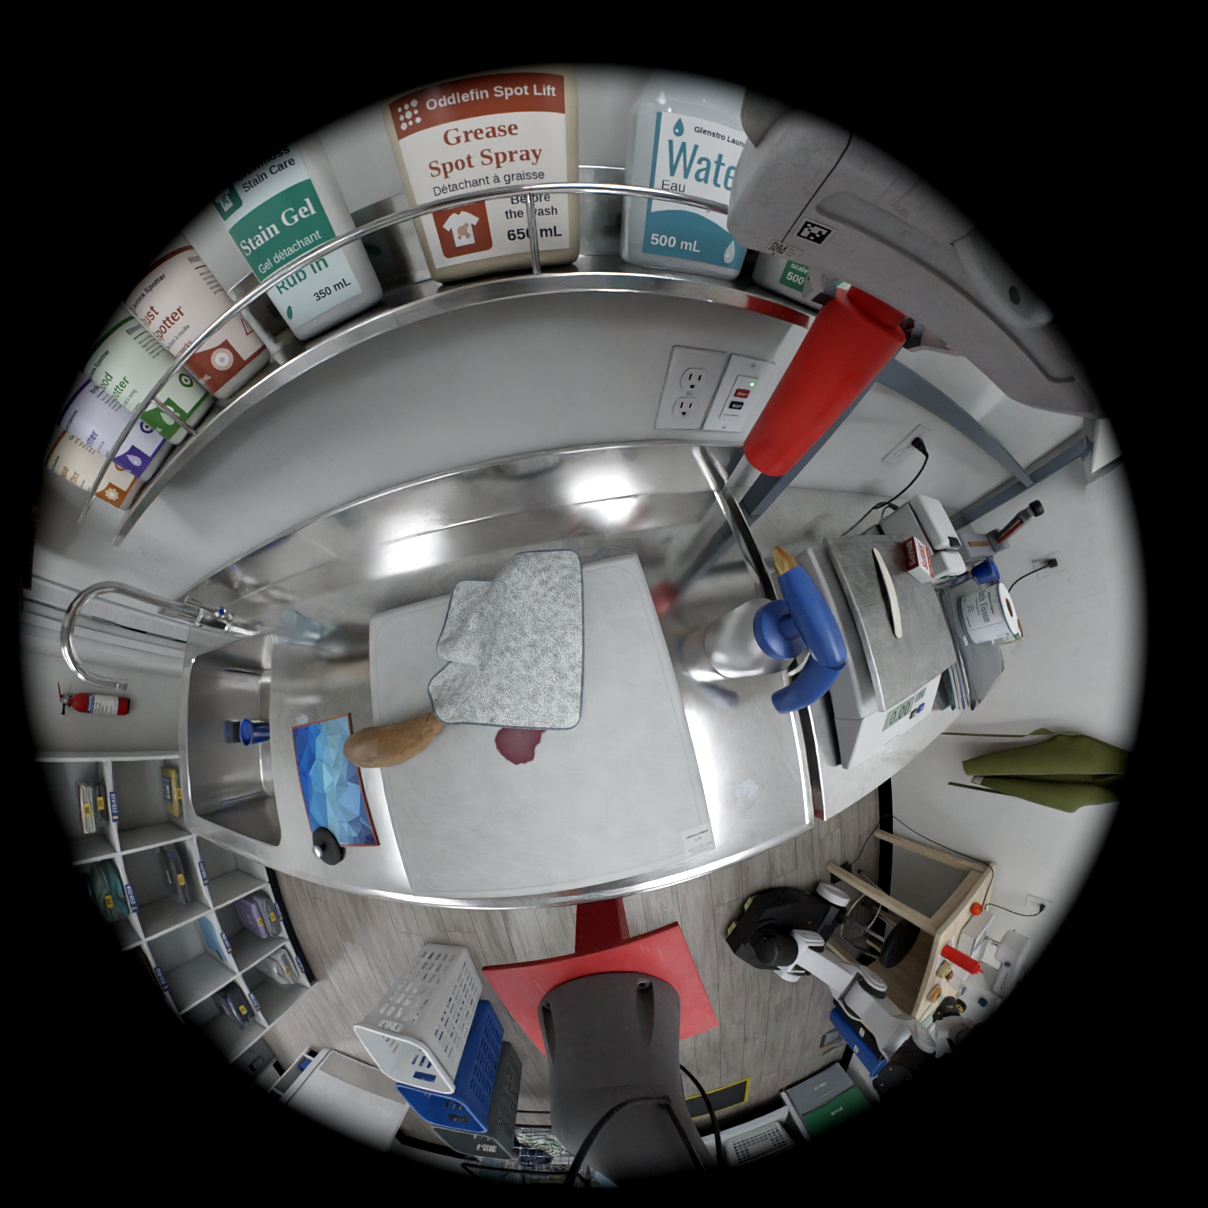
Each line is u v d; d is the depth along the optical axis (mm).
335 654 344
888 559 287
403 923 828
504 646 345
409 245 73
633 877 268
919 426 235
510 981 220
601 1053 110
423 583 376
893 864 764
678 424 296
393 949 761
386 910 843
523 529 401
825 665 187
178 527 166
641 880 266
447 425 249
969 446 234
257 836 251
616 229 90
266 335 78
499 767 306
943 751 650
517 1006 201
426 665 341
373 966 695
